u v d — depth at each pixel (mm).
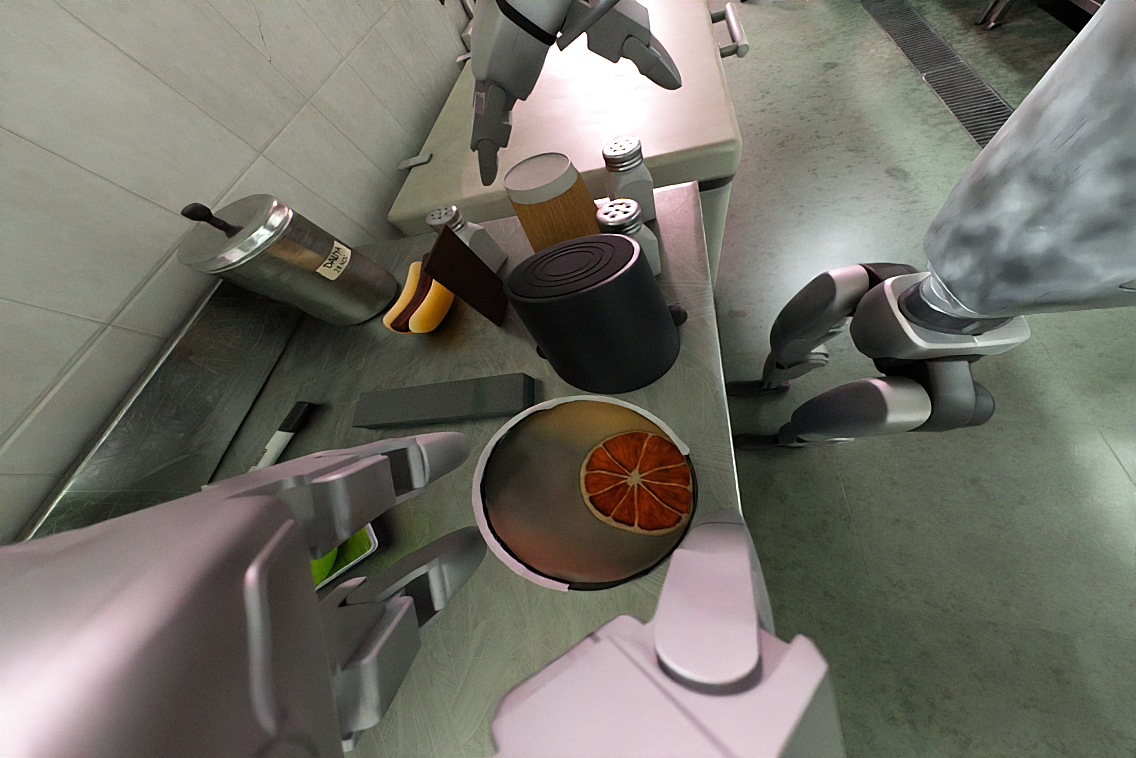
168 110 391
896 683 709
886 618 757
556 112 574
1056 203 184
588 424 141
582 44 681
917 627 738
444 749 212
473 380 316
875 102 1528
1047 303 214
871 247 1196
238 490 62
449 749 212
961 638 713
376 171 665
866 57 1694
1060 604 697
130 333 353
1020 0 1578
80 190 328
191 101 410
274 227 319
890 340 358
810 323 514
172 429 360
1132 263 168
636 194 345
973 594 738
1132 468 761
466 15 1016
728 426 256
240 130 456
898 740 673
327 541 72
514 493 136
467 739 211
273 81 498
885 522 835
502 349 356
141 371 358
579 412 145
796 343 600
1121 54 148
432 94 842
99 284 336
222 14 445
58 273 314
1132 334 874
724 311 1239
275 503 52
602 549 118
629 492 124
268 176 484
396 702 232
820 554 841
